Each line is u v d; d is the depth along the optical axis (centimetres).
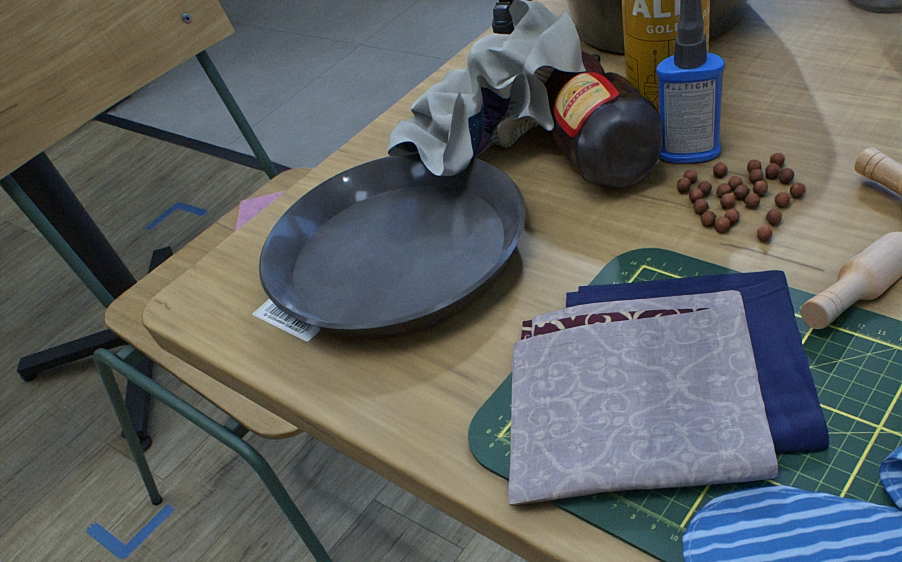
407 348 44.4
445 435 39.9
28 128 90.2
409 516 126.3
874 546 31.5
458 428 40.0
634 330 40.5
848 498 33.2
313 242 51.5
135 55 96.6
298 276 49.5
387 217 51.8
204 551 129.2
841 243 43.5
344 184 53.1
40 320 178.7
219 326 48.7
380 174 53.4
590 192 50.5
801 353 37.7
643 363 39.0
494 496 37.0
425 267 47.7
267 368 45.4
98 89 94.7
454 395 41.5
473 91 56.2
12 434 155.9
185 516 134.6
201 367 49.0
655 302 41.8
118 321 98.0
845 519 32.5
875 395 36.4
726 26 59.3
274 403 44.5
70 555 133.8
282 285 48.0
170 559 129.4
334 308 46.8
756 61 56.8
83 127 238.1
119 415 110.7
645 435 35.9
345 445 41.8
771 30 59.2
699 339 39.3
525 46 52.9
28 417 158.3
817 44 56.8
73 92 92.8
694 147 49.6
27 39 88.2
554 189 51.4
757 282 42.0
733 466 33.6
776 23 59.7
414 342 44.6
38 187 132.0
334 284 48.3
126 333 96.2
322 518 129.1
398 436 40.4
